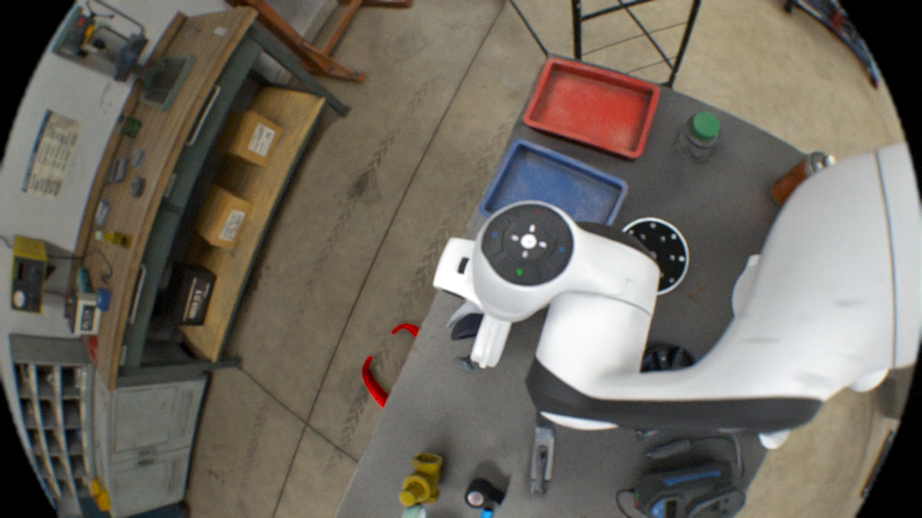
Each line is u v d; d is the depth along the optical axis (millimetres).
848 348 97
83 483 1336
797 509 1026
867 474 814
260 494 1882
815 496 996
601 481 634
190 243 1983
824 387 113
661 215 664
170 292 1679
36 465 758
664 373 207
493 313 392
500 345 450
